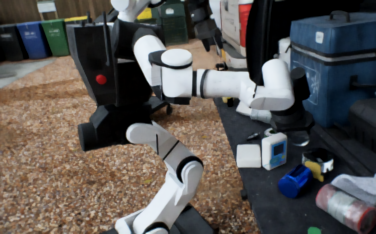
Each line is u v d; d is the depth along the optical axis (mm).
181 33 8718
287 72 756
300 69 723
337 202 635
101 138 1175
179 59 733
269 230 654
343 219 622
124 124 1221
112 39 966
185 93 749
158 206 1450
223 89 736
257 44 1707
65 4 9229
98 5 9283
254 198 757
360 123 920
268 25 1464
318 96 1073
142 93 1168
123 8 1101
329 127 1065
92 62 1063
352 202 619
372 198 703
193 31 9728
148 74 789
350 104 1041
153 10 8444
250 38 1695
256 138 1053
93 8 9301
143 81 1147
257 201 745
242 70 3219
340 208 626
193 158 1416
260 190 783
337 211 631
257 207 726
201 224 1600
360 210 600
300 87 741
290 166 871
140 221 1453
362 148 923
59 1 9197
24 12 9263
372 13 1171
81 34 1013
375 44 969
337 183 750
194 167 1391
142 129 1225
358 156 885
